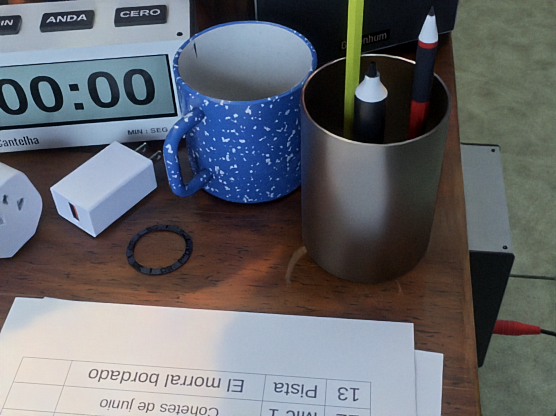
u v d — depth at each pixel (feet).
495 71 5.954
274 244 1.423
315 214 1.294
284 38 1.487
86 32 1.483
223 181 1.454
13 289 1.362
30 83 1.500
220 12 1.856
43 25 1.486
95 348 1.261
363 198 1.198
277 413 1.166
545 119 5.514
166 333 1.278
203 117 1.348
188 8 1.538
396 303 1.317
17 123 1.567
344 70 1.297
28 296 1.350
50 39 1.469
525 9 6.596
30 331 1.289
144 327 1.288
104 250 1.423
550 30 6.349
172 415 1.168
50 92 1.520
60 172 1.583
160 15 1.501
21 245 1.421
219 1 1.834
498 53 6.129
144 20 1.491
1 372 1.232
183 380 1.212
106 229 1.462
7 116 1.552
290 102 1.339
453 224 1.447
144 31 1.480
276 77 1.564
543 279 4.460
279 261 1.392
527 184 5.034
